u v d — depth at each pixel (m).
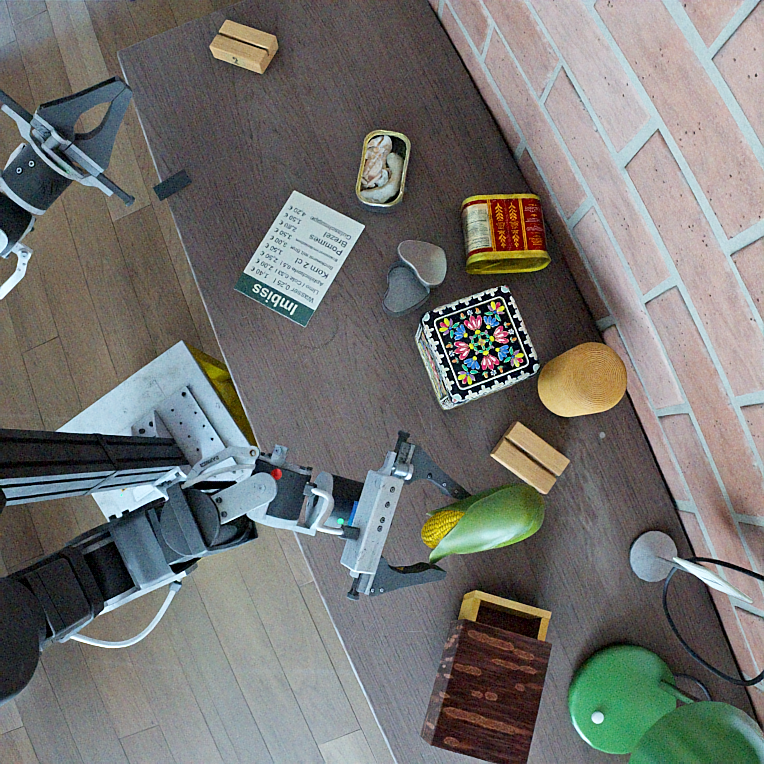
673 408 0.612
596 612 0.670
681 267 0.493
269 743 1.444
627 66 0.446
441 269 0.699
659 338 0.585
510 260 0.679
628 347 0.657
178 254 1.598
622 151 0.509
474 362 0.594
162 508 0.535
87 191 1.622
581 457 0.692
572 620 0.669
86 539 0.549
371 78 0.750
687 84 0.388
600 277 0.655
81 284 1.589
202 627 1.481
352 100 0.746
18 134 1.646
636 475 0.689
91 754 1.436
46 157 0.508
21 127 0.497
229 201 0.729
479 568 0.676
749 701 0.656
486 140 0.739
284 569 1.500
